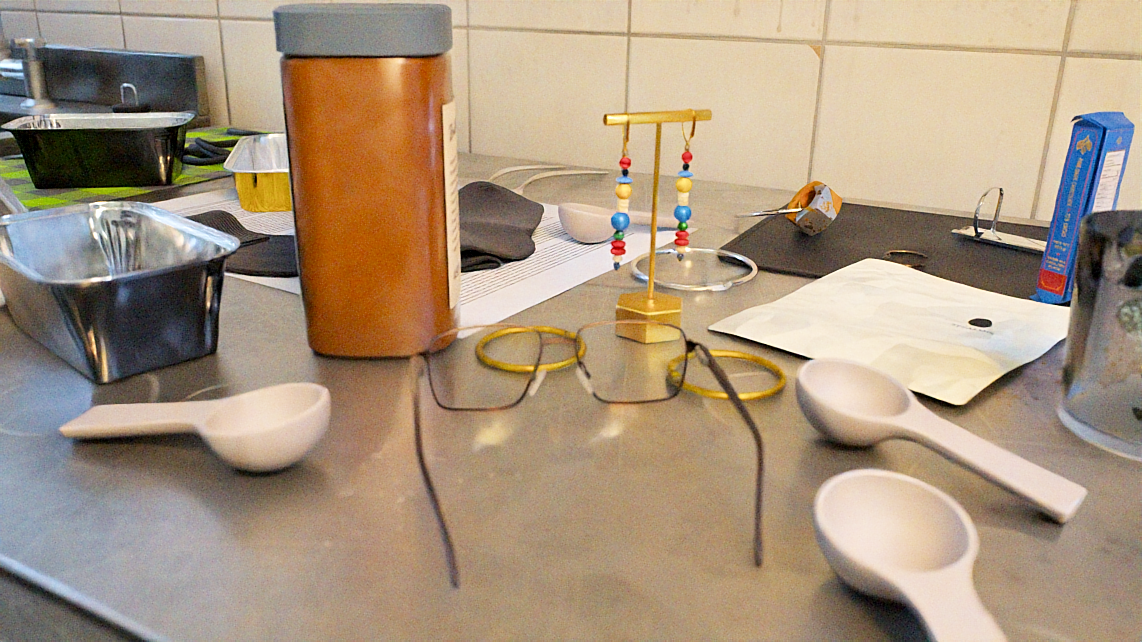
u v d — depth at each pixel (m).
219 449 0.339
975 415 0.416
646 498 0.344
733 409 0.418
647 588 0.292
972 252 0.669
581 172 0.896
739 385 0.443
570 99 0.992
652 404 0.422
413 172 0.431
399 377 0.446
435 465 0.365
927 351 0.458
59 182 0.826
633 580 0.296
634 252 0.661
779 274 0.618
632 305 0.498
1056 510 0.324
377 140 0.422
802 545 0.316
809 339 0.481
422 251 0.446
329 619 0.275
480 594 0.288
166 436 0.384
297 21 0.404
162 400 0.417
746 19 0.875
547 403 0.421
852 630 0.274
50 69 1.350
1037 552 0.314
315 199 0.433
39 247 0.512
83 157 0.818
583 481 0.355
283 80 0.422
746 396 0.423
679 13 0.905
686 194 0.489
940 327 0.520
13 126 0.824
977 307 0.545
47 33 1.391
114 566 0.298
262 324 0.512
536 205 0.782
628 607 0.283
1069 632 0.275
